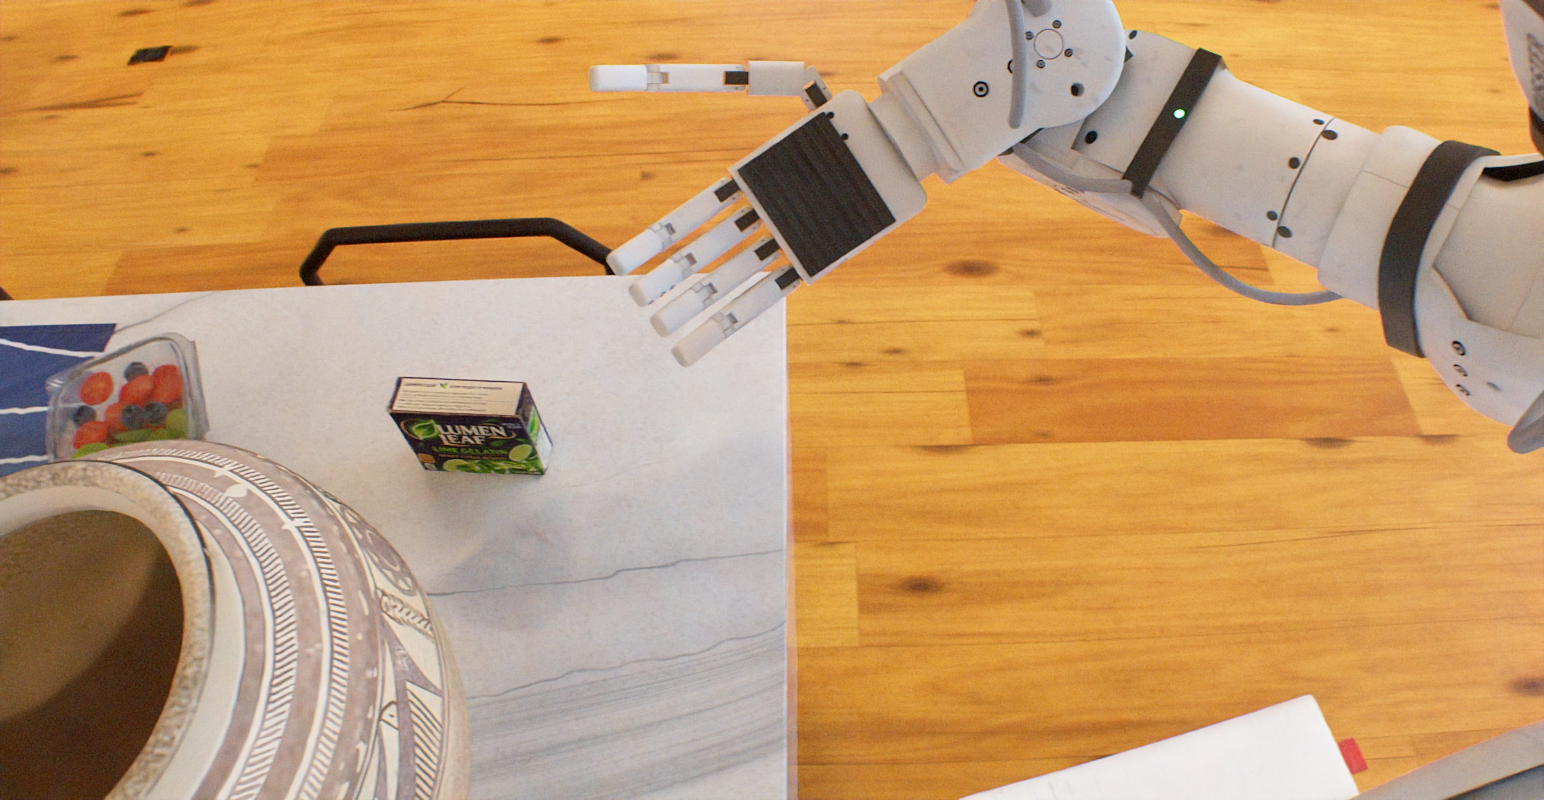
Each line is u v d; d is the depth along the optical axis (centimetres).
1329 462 158.5
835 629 145.9
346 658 34.9
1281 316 176.9
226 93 229.9
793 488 160.0
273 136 218.5
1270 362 170.9
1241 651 140.5
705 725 53.7
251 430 66.2
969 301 181.1
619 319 70.6
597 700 54.7
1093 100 47.1
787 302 182.4
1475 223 40.5
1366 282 44.2
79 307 74.0
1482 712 132.5
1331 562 147.9
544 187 203.0
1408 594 144.0
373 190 205.4
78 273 196.0
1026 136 48.9
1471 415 162.6
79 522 44.8
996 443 163.4
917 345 175.7
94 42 248.8
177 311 73.1
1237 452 160.4
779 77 51.8
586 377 67.8
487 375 68.2
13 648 44.8
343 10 248.1
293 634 34.6
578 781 52.1
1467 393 43.6
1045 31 46.4
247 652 33.3
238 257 195.9
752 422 65.2
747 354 68.4
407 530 61.4
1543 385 37.1
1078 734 135.0
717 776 52.1
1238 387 168.0
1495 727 131.1
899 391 170.1
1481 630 139.7
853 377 172.2
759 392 66.5
